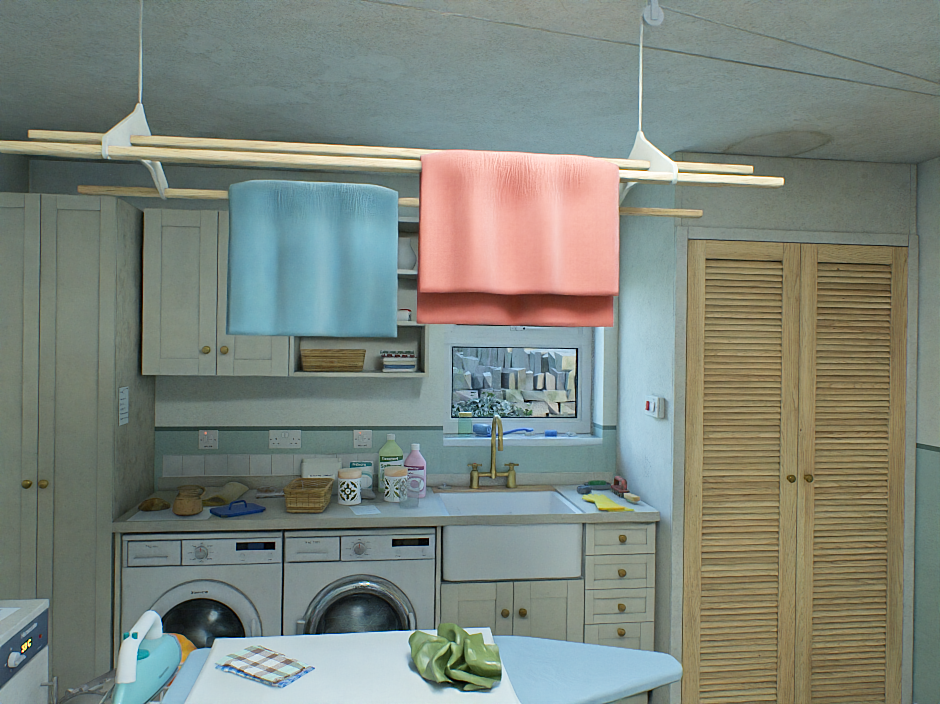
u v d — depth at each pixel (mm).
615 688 1540
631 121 2606
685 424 2981
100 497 2806
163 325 3071
